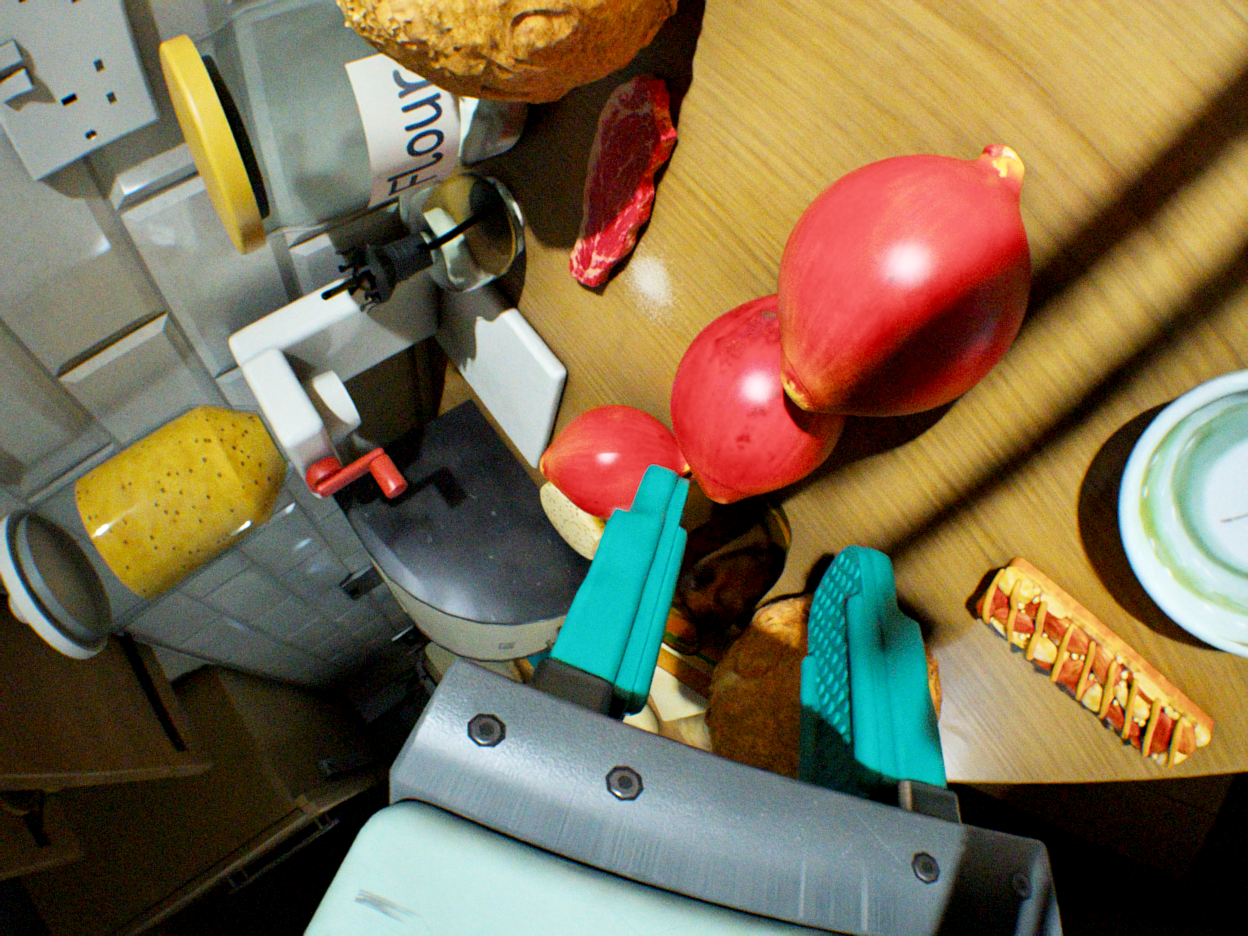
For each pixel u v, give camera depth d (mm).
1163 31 95
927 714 105
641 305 334
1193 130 103
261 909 2116
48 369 342
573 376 446
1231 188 103
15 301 281
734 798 71
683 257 286
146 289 365
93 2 186
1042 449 190
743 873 63
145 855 820
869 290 137
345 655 1616
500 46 157
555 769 68
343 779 1271
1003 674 258
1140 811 1242
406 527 599
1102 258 142
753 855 65
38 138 217
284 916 2255
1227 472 131
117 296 347
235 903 1960
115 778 491
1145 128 113
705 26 199
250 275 431
